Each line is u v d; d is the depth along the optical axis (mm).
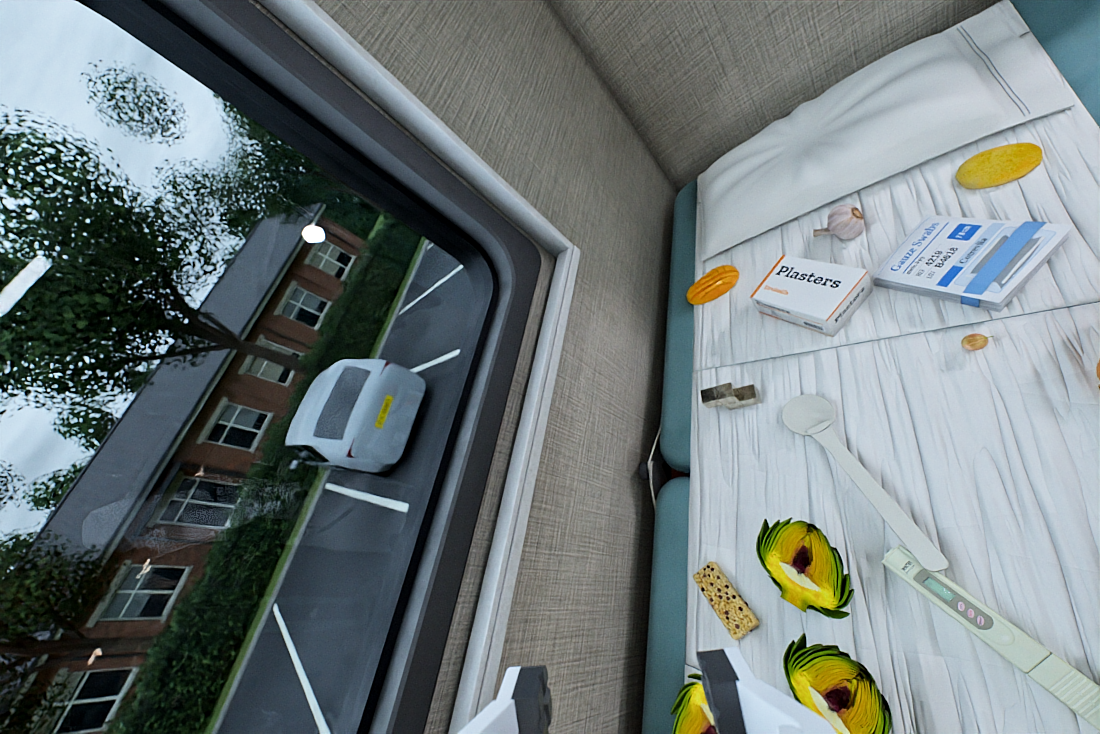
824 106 611
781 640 427
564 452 569
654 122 950
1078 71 448
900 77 532
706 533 535
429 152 481
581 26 795
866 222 553
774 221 650
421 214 504
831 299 492
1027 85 468
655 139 990
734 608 459
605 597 581
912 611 365
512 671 128
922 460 404
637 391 756
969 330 420
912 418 424
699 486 571
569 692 497
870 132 538
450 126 515
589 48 829
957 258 433
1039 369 370
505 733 110
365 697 358
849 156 554
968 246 430
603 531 604
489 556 427
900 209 526
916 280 455
